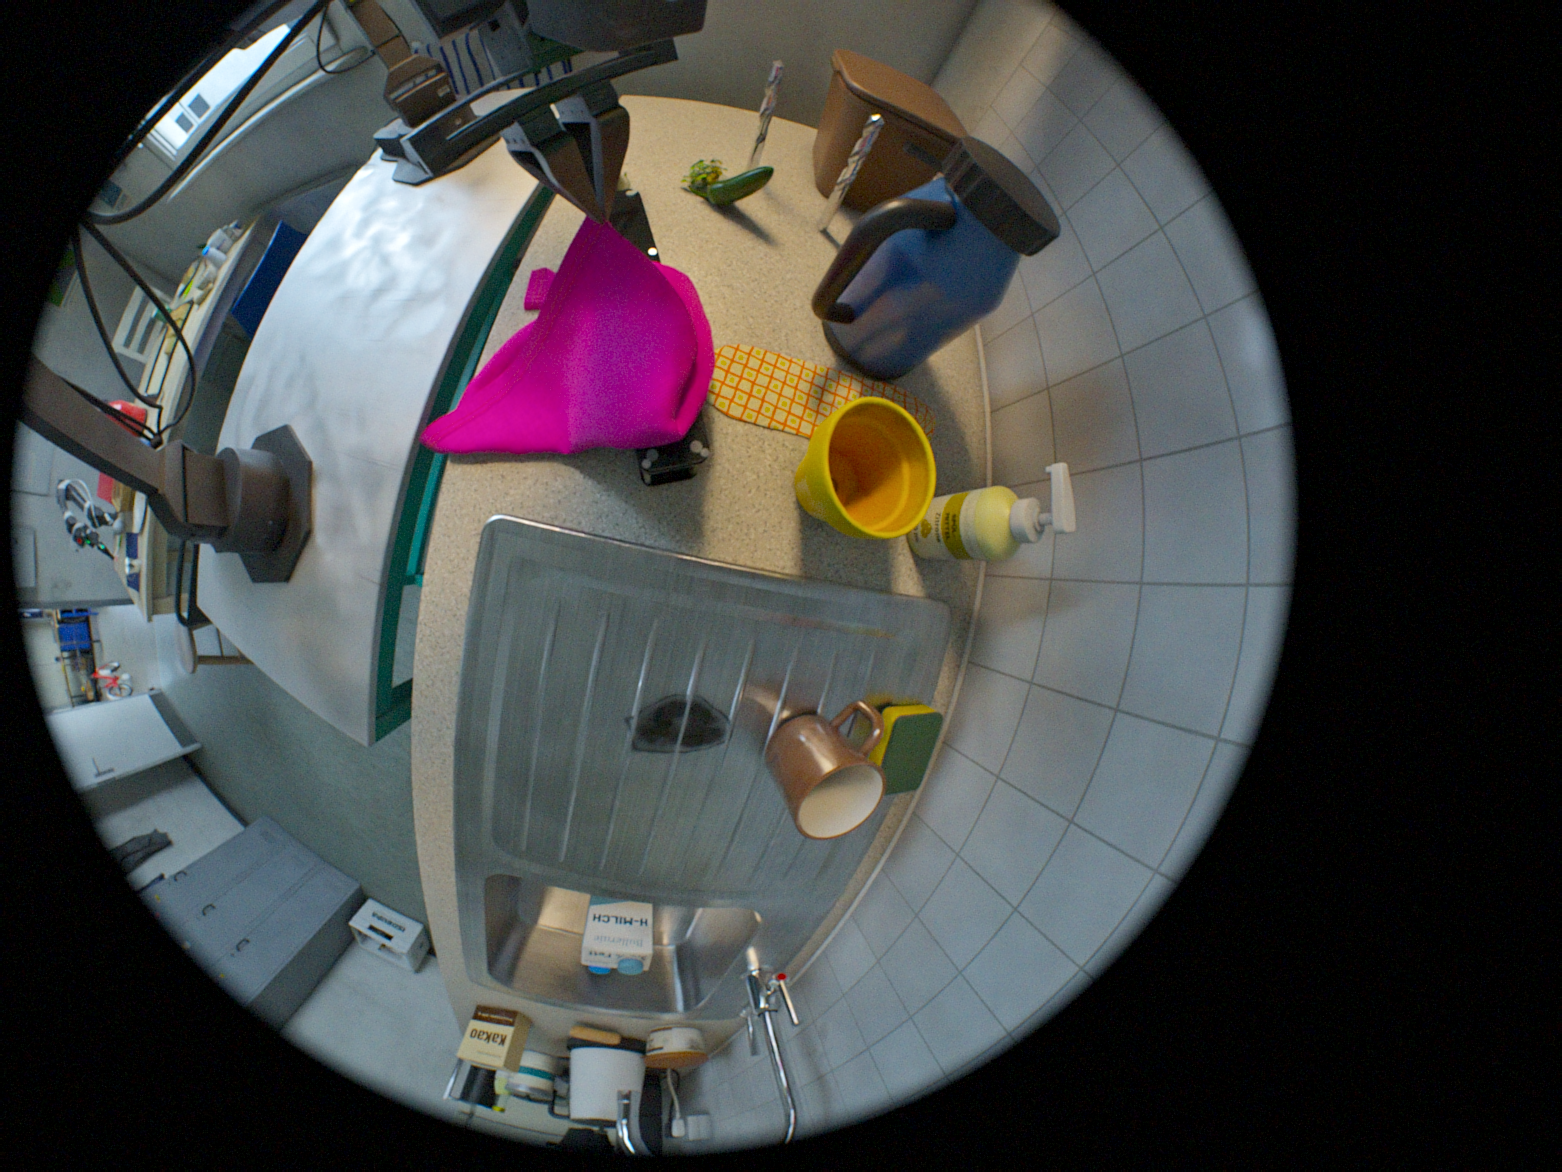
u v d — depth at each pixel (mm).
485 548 310
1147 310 91
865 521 266
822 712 302
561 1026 224
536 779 296
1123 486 142
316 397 329
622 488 320
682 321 224
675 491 320
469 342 374
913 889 206
